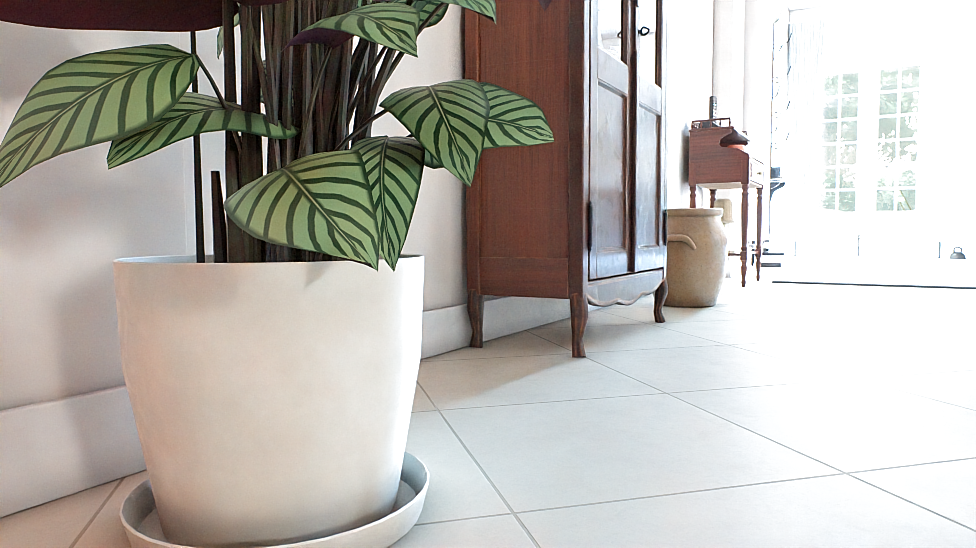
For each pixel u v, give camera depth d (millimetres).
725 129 3334
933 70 6831
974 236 6674
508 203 1547
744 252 3322
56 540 606
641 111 1814
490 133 515
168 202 814
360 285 547
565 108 1464
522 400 1105
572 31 1437
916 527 625
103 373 751
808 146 7314
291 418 530
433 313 1500
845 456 823
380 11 419
